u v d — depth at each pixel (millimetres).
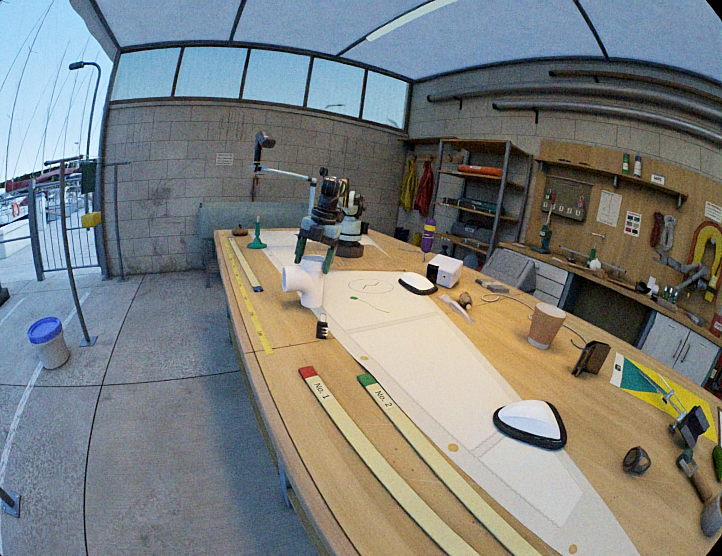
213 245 3071
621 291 1300
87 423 819
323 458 325
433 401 457
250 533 656
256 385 447
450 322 771
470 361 586
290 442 344
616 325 1664
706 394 297
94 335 1473
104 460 692
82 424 796
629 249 1532
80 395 950
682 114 736
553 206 2090
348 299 850
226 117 2589
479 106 2699
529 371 552
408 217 4081
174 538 524
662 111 923
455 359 592
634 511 143
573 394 459
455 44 2092
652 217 1292
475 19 1520
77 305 1272
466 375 535
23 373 805
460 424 402
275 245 1376
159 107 2138
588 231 1875
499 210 2214
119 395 1086
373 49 2563
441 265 1058
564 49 1452
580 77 1539
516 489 266
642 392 418
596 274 1486
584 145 1741
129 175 2249
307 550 634
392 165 3918
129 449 815
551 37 1355
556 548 154
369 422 401
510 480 283
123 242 2456
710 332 650
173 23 1448
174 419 1084
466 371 549
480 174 2331
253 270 995
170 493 706
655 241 1277
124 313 1860
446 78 3016
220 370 1527
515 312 890
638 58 871
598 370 519
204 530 608
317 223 668
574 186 1924
